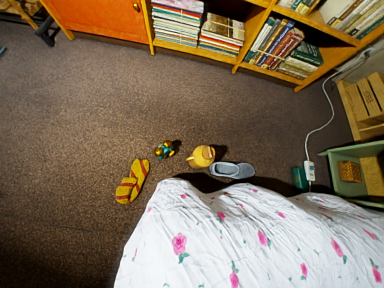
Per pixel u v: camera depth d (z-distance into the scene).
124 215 0.501
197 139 0.651
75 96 0.609
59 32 0.708
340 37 0.512
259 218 0.266
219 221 0.242
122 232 0.482
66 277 0.407
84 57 0.684
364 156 0.670
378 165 0.622
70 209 0.472
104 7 0.533
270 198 0.324
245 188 0.392
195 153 0.428
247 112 0.756
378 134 0.844
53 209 0.461
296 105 0.855
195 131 0.662
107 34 0.657
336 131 0.858
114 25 0.610
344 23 0.481
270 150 0.707
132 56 0.739
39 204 0.456
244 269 0.186
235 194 0.378
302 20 0.484
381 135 0.850
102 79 0.661
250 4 0.655
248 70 0.818
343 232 0.245
